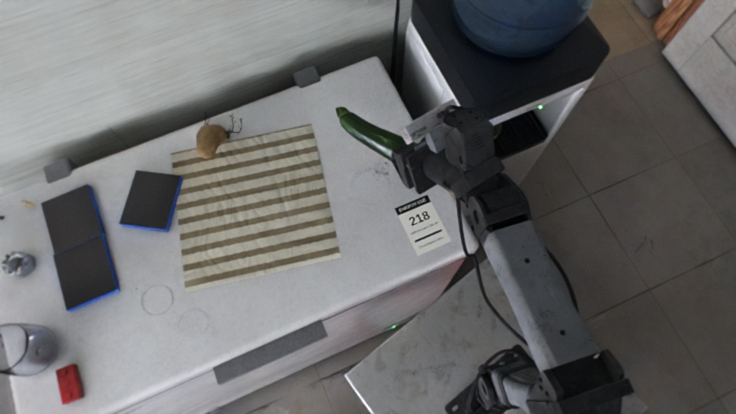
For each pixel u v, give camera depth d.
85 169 1.079
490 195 0.643
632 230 1.908
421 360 0.976
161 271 1.001
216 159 1.084
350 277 0.994
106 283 0.979
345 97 1.135
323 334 0.970
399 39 1.314
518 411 0.943
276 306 0.976
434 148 0.751
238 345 0.951
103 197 1.057
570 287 0.704
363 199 1.050
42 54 0.906
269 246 1.016
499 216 0.621
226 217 1.038
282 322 0.965
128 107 1.117
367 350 1.767
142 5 0.903
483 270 1.035
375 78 1.151
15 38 0.857
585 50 1.021
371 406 0.948
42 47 0.894
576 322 0.564
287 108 1.126
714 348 1.759
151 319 0.969
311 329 0.974
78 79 0.990
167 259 1.010
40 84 0.963
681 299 1.818
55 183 1.069
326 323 1.080
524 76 1.000
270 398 1.715
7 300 0.984
